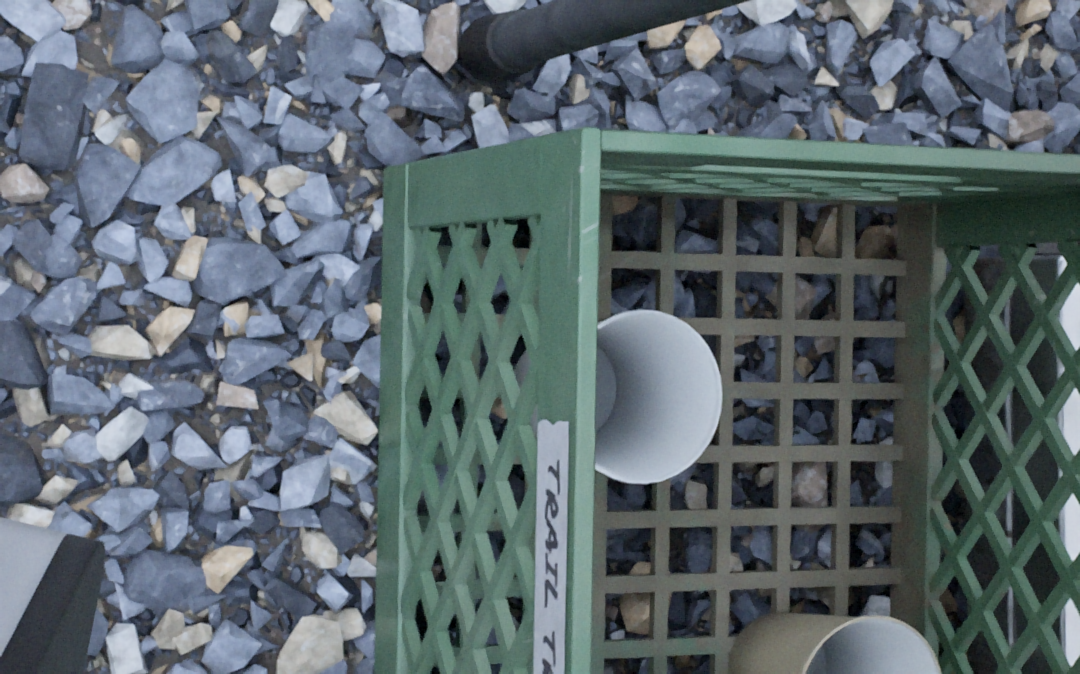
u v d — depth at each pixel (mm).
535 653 775
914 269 1048
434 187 898
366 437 963
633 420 972
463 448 860
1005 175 830
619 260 999
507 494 822
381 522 960
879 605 1067
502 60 948
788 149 774
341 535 965
